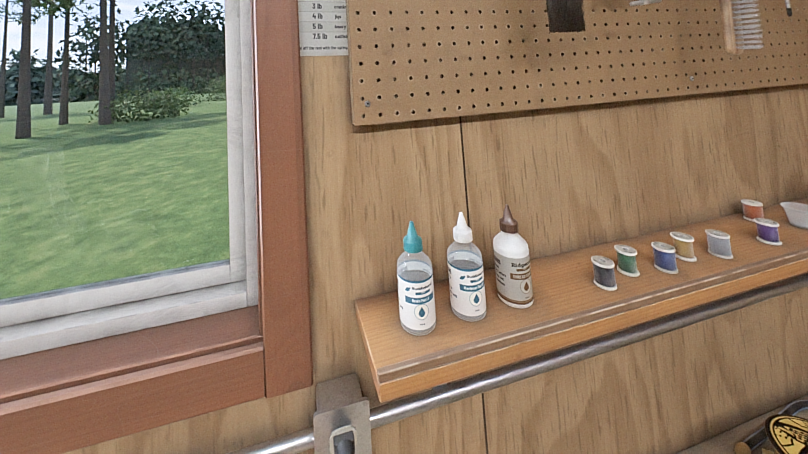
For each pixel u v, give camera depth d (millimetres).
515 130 536
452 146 507
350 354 443
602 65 558
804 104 710
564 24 441
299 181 435
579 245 543
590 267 490
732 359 596
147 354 399
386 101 462
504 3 524
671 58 597
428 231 485
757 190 652
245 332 426
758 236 538
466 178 507
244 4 511
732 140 649
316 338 435
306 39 468
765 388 608
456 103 487
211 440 396
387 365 345
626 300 406
